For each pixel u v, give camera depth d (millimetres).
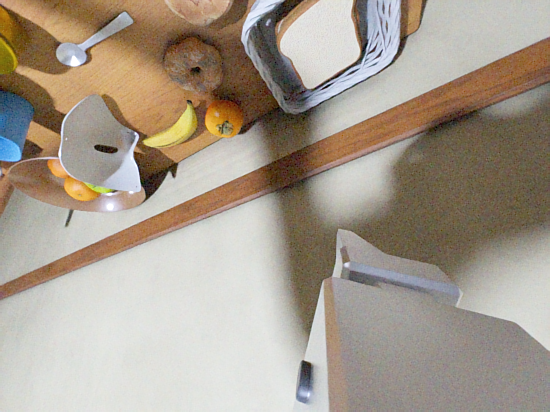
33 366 569
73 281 621
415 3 330
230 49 345
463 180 268
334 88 378
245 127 497
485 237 240
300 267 326
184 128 427
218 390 321
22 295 748
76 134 370
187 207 472
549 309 202
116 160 440
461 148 280
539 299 207
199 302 391
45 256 769
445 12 358
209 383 331
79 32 296
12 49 264
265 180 395
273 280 339
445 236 257
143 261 504
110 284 534
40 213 948
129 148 453
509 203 241
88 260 591
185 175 543
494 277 226
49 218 877
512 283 219
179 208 484
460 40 330
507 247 229
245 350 322
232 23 315
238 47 345
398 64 366
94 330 502
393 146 323
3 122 321
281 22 297
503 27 307
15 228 1041
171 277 445
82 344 505
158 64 348
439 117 291
